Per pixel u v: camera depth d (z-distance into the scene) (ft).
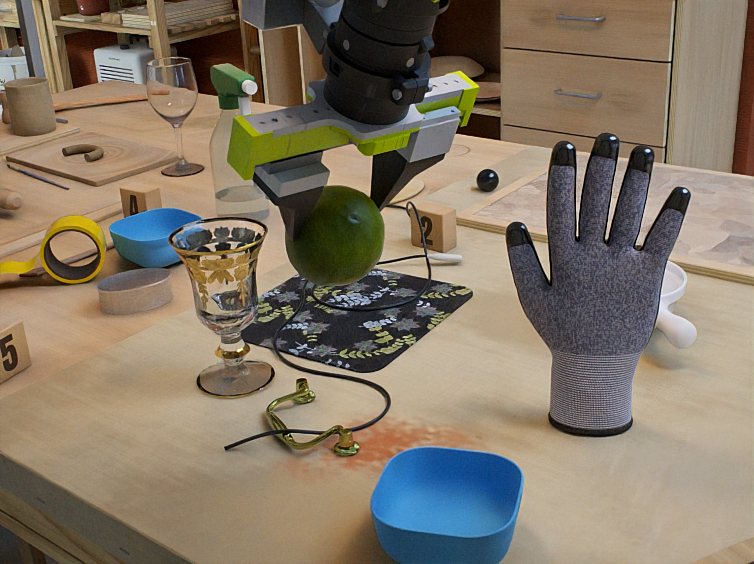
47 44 13.711
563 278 2.557
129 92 6.879
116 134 5.858
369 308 3.444
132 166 5.135
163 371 3.142
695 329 2.938
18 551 6.431
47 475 2.644
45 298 3.719
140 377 3.114
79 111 6.438
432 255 3.789
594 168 2.437
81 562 3.030
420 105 2.174
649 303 2.542
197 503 2.496
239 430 2.800
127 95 6.611
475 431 2.733
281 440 2.742
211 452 2.705
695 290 3.487
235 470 2.621
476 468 2.386
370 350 3.183
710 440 2.635
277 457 2.666
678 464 2.539
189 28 12.350
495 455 2.357
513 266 2.600
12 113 5.762
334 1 2.033
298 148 2.015
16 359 3.165
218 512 2.458
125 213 4.418
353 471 2.589
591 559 2.230
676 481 2.478
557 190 2.469
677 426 2.705
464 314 3.406
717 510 2.366
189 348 3.278
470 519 2.350
